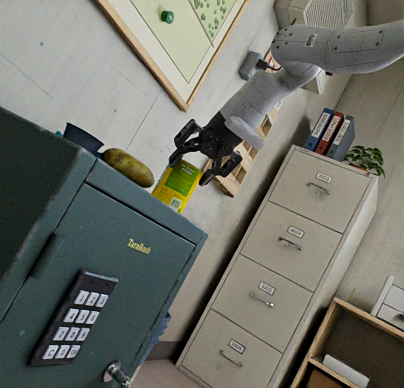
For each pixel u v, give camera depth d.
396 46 0.597
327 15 1.864
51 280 0.580
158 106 1.354
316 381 2.146
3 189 0.553
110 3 1.022
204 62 1.441
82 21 0.996
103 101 1.150
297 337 2.036
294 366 2.382
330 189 2.199
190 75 1.404
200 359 2.162
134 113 1.273
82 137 0.711
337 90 2.877
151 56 1.214
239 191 2.168
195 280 2.153
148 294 0.827
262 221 2.273
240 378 2.067
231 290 2.216
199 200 1.843
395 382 2.369
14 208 0.537
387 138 2.802
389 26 0.617
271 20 1.740
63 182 0.526
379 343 2.454
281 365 2.021
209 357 2.150
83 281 0.619
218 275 2.396
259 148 0.800
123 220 0.663
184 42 1.311
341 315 2.570
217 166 0.878
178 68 1.337
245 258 2.243
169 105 1.400
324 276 2.078
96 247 0.633
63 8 0.942
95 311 0.675
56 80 1.001
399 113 2.825
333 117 2.400
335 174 2.214
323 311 2.488
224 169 0.909
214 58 1.467
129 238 0.696
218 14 1.399
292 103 2.293
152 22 1.164
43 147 0.552
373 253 2.614
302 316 2.068
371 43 0.630
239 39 1.595
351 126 2.403
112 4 1.028
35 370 0.629
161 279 0.847
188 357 2.187
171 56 1.286
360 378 2.071
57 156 0.538
